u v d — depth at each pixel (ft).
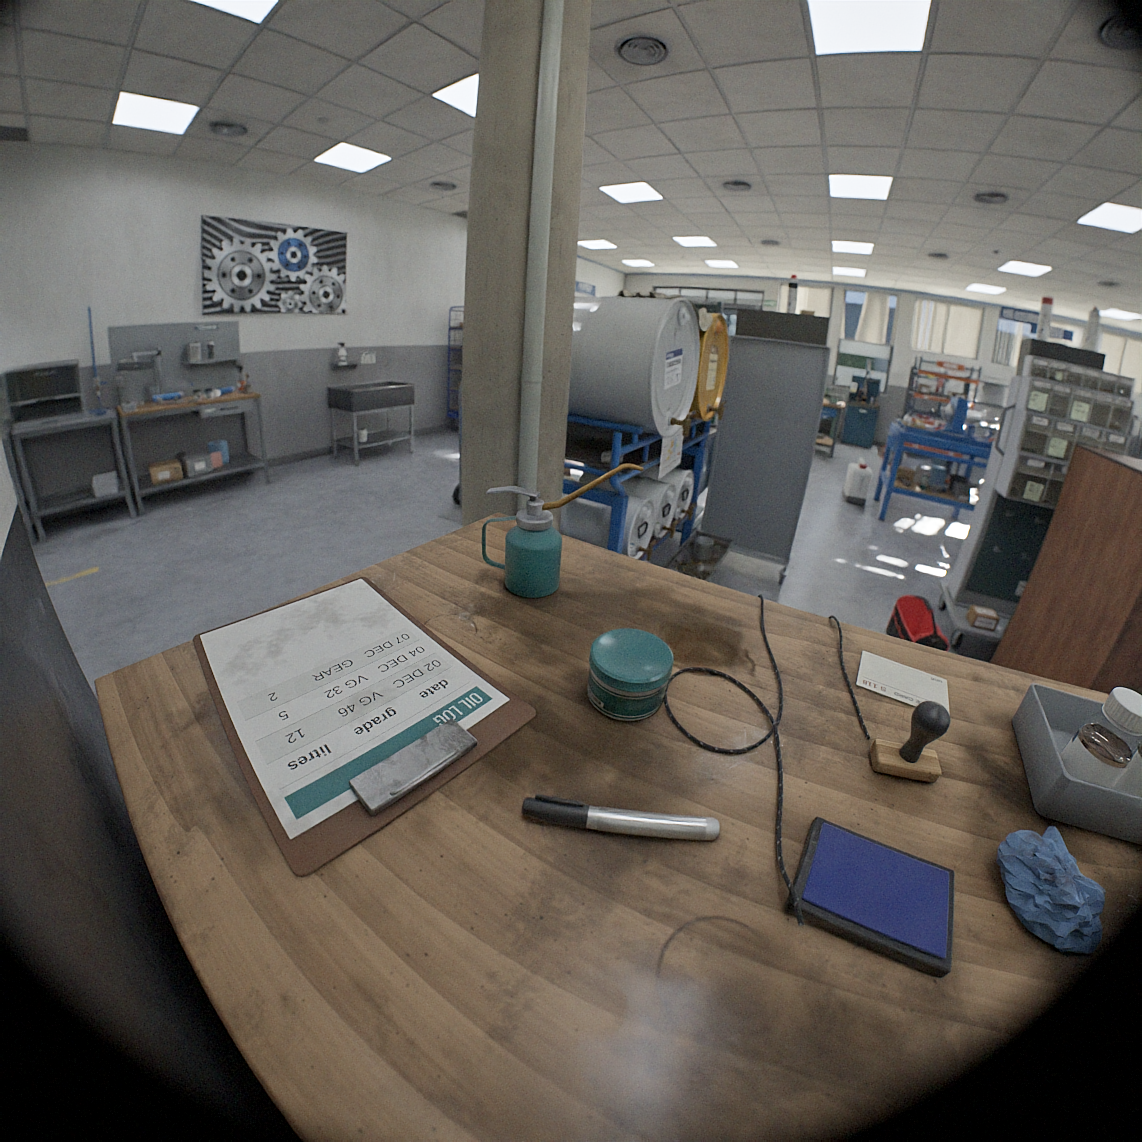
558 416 4.825
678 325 5.586
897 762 0.883
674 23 5.392
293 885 0.620
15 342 7.105
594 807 0.851
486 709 1.168
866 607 7.888
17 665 0.543
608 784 0.957
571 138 3.911
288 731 0.984
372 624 1.492
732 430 8.912
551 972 0.535
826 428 27.495
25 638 0.647
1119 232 6.910
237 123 8.103
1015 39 3.358
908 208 10.956
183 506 10.567
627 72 7.070
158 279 9.961
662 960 0.553
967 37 3.765
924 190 9.391
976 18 3.352
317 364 15.284
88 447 9.279
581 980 0.522
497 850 0.773
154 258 9.686
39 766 0.448
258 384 13.537
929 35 4.067
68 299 8.014
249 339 12.891
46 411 8.043
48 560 6.837
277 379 14.091
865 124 7.174
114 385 9.596
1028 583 5.049
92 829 0.528
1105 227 7.068
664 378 5.584
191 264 10.650
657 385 5.426
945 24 3.715
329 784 0.860
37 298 7.325
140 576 7.082
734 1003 0.464
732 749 1.040
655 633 1.578
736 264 25.173
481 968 0.534
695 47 5.975
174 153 8.948
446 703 1.175
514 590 1.778
